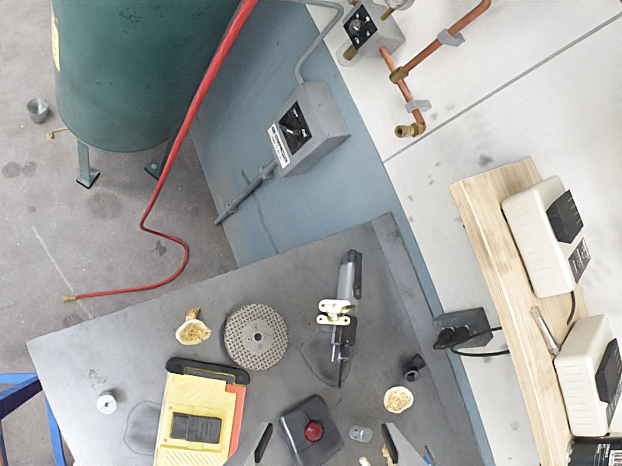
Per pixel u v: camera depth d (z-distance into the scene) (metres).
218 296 0.628
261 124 1.162
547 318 0.418
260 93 1.121
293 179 1.100
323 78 0.882
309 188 1.049
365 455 0.677
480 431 0.756
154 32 0.682
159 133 1.137
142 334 0.539
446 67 0.621
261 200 1.288
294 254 0.737
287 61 0.973
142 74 0.802
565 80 0.461
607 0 0.365
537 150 0.533
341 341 0.690
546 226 0.369
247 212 1.399
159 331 0.555
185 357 0.564
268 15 0.982
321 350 0.703
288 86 1.000
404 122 0.736
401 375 0.789
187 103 1.117
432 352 0.819
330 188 0.976
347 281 0.741
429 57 0.642
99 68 0.754
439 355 0.804
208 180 1.635
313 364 0.684
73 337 0.479
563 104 0.476
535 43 0.479
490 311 0.682
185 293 0.598
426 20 0.619
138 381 0.512
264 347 0.622
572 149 0.484
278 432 0.604
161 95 0.924
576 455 0.356
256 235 1.389
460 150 0.651
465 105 0.615
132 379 0.508
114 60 0.733
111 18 0.618
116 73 0.775
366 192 0.875
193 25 0.718
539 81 0.495
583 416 0.361
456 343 0.618
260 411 0.600
